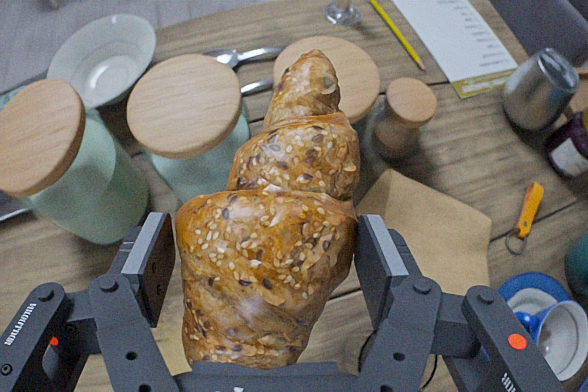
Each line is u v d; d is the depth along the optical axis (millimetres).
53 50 1432
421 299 92
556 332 338
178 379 69
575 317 314
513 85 407
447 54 485
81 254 387
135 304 86
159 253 117
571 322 321
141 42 430
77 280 377
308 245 117
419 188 399
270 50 461
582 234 367
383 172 424
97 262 385
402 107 348
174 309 371
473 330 87
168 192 412
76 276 378
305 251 117
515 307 364
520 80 392
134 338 70
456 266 375
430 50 485
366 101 297
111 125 441
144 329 73
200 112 268
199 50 479
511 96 415
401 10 511
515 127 450
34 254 384
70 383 82
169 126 264
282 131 127
